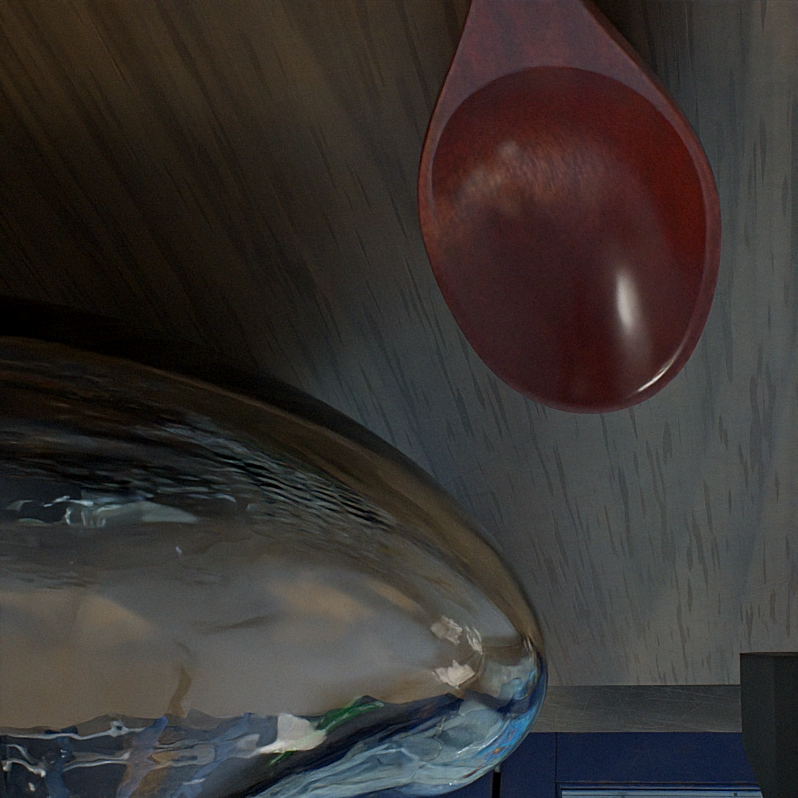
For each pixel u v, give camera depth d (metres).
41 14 0.218
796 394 0.296
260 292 0.277
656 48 0.217
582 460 0.325
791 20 0.210
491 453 0.325
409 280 0.271
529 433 0.316
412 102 0.230
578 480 0.333
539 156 0.231
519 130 0.224
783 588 0.377
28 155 0.247
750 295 0.268
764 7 0.208
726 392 0.297
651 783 3.157
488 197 0.235
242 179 0.249
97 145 0.243
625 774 3.170
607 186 0.235
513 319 0.248
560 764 3.207
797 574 0.369
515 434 0.317
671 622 0.400
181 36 0.220
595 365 0.251
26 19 0.219
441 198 0.229
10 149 0.246
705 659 0.422
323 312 0.281
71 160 0.247
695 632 0.405
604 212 0.239
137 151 0.244
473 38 0.200
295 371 0.301
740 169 0.238
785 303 0.270
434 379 0.300
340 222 0.257
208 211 0.257
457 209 0.233
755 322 0.275
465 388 0.302
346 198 0.251
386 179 0.246
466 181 0.230
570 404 0.253
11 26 0.221
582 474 0.331
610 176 0.233
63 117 0.238
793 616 0.392
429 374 0.298
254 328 0.288
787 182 0.240
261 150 0.242
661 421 0.309
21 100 0.235
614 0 0.209
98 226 0.262
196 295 0.279
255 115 0.235
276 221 0.258
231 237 0.263
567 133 0.225
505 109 0.218
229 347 0.294
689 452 0.319
